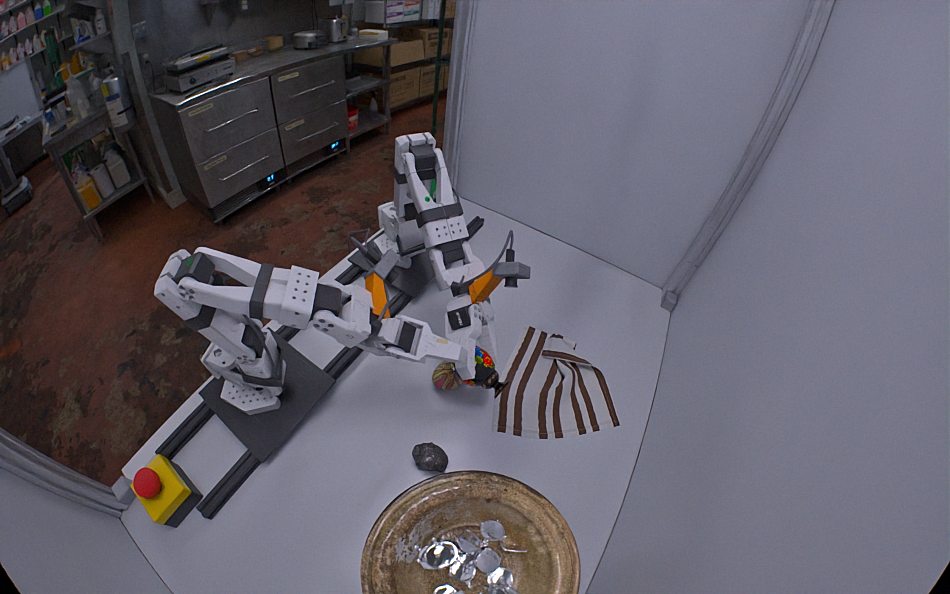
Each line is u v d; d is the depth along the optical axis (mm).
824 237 234
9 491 99
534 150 691
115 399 1093
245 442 384
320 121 2248
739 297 387
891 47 132
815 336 205
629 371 570
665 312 678
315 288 317
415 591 304
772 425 213
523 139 688
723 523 200
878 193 162
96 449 904
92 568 142
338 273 651
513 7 522
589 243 759
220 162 1713
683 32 416
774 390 233
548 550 331
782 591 103
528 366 558
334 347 538
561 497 416
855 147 201
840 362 164
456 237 454
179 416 406
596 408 515
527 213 797
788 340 243
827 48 262
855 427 124
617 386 548
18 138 2005
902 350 108
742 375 300
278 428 408
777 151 396
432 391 510
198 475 354
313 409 461
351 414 467
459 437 466
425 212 438
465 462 441
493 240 766
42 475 161
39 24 1695
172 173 1951
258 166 1978
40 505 134
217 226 1985
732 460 242
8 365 915
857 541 78
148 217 1970
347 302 368
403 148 452
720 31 382
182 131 1429
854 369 146
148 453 351
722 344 382
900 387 100
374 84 2612
